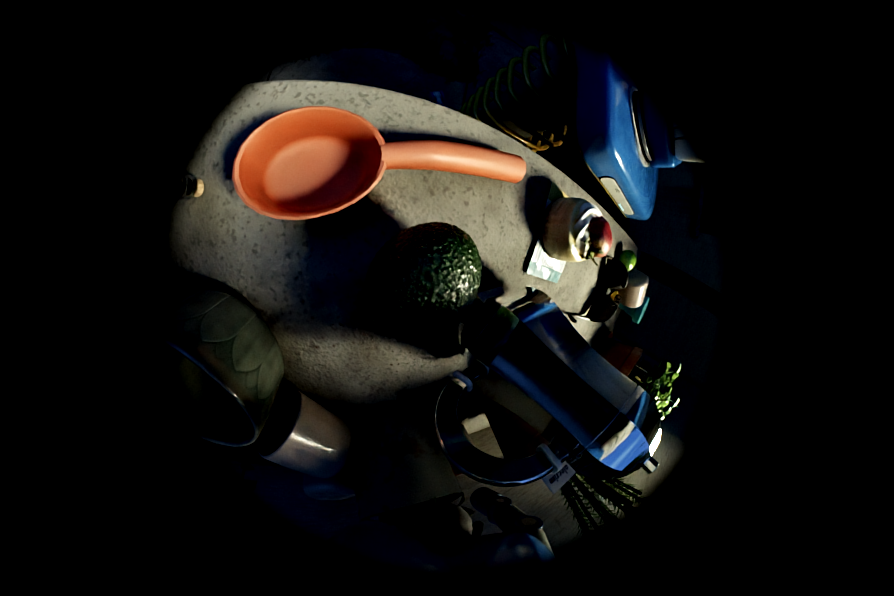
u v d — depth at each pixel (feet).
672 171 1.712
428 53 1.756
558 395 0.300
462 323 0.628
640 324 2.709
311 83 0.217
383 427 0.572
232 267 0.301
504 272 0.651
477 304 0.619
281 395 0.465
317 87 0.229
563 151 1.800
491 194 0.520
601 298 1.042
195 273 0.243
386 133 0.350
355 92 0.273
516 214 0.581
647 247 2.559
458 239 0.282
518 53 2.146
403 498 0.341
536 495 0.666
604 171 0.566
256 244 0.318
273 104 0.202
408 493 0.358
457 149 0.330
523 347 0.387
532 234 0.640
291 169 0.274
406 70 1.865
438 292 0.274
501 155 0.388
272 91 0.182
